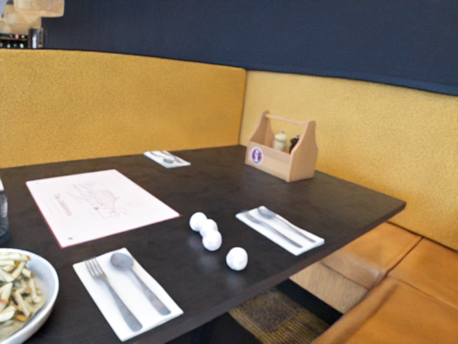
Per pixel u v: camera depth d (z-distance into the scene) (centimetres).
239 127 231.9
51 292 44.3
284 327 139.5
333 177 124.7
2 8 796.1
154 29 338.4
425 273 113.2
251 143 127.7
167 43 320.8
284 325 140.7
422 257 125.2
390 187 153.1
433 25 133.7
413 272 113.6
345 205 96.6
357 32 165.5
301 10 191.8
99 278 51.2
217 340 128.3
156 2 328.6
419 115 137.1
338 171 175.5
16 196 79.5
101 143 168.4
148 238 67.1
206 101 204.7
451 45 129.5
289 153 120.1
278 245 69.5
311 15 186.8
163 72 179.5
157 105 182.6
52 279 45.2
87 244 62.5
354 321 87.3
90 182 94.5
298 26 195.6
